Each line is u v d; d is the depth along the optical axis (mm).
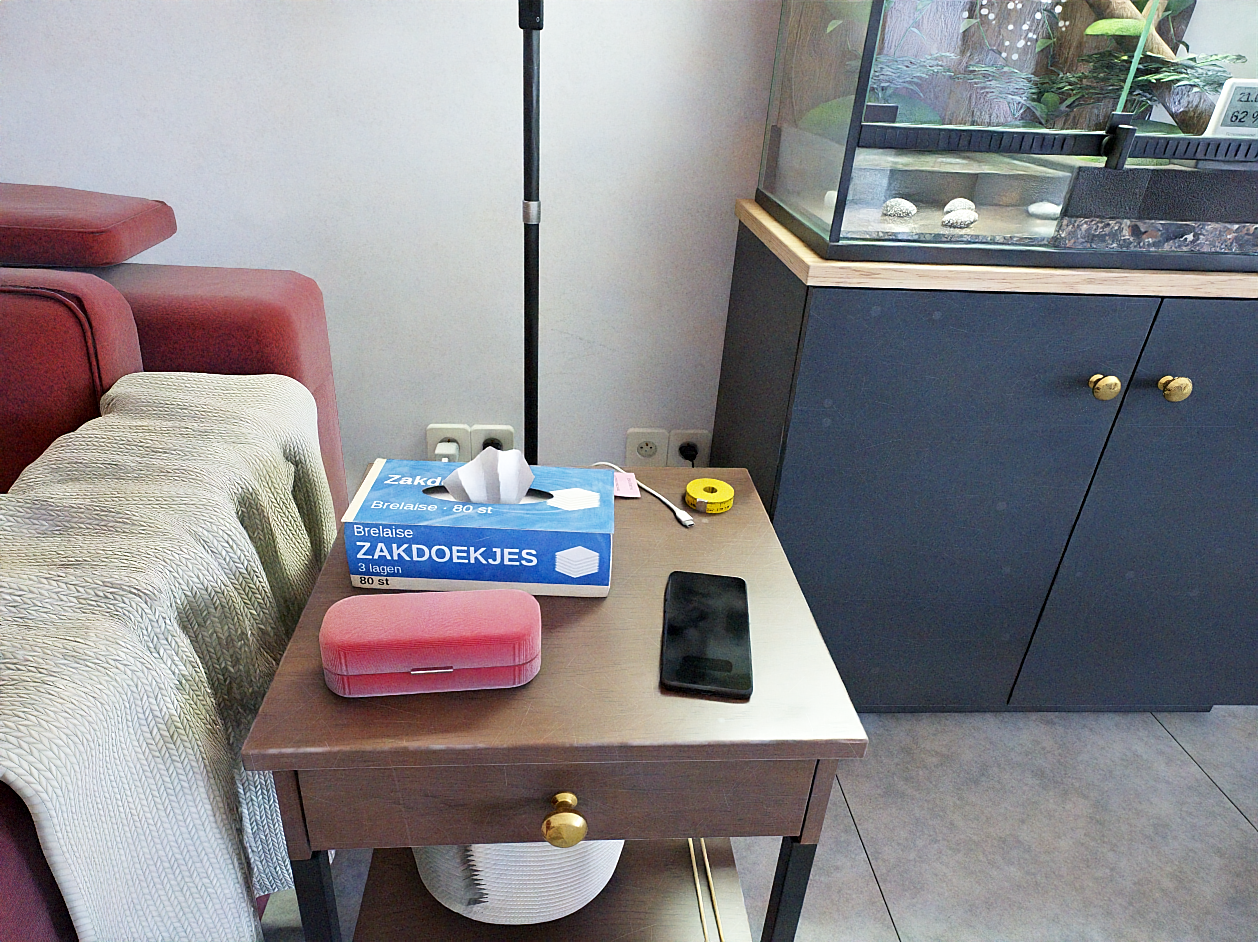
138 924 587
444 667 585
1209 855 1181
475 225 1350
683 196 1352
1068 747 1346
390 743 557
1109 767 1314
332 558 744
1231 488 1143
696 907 882
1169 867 1159
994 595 1205
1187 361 1043
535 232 1158
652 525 826
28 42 1188
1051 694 1312
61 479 725
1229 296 999
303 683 602
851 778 1259
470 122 1275
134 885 579
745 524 838
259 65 1219
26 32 1182
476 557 691
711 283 1426
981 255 970
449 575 700
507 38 1225
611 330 1453
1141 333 1020
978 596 1204
